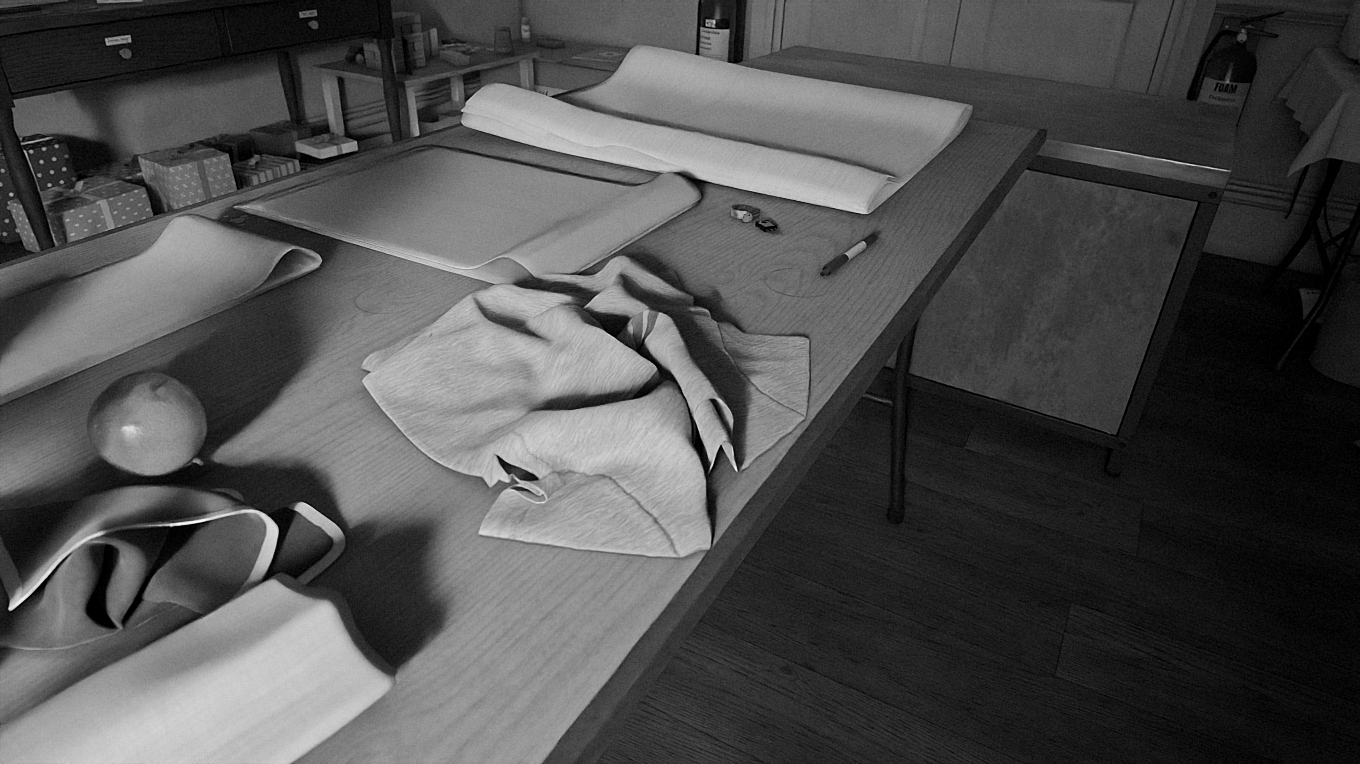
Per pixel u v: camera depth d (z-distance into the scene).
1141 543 1.638
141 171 2.394
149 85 2.609
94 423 0.464
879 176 0.985
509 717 0.376
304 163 2.810
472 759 0.357
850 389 0.629
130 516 0.441
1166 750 1.238
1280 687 1.343
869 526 1.658
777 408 0.600
